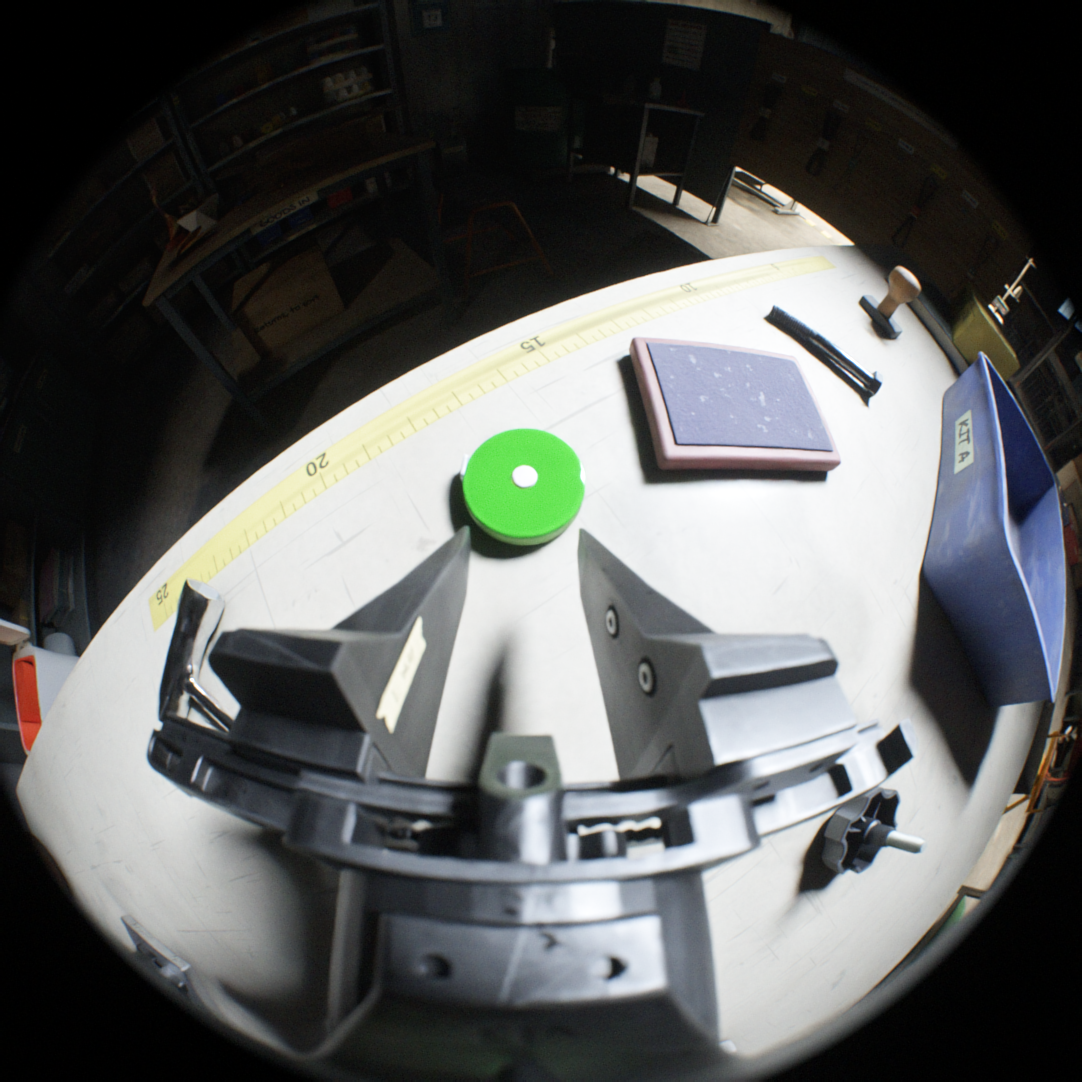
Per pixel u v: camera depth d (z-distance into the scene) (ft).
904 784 0.381
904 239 2.456
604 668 0.328
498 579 0.512
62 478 2.855
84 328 3.286
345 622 0.245
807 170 3.016
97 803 0.311
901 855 0.321
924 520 0.544
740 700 0.167
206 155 2.626
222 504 0.547
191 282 4.666
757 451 0.526
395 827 0.197
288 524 0.535
